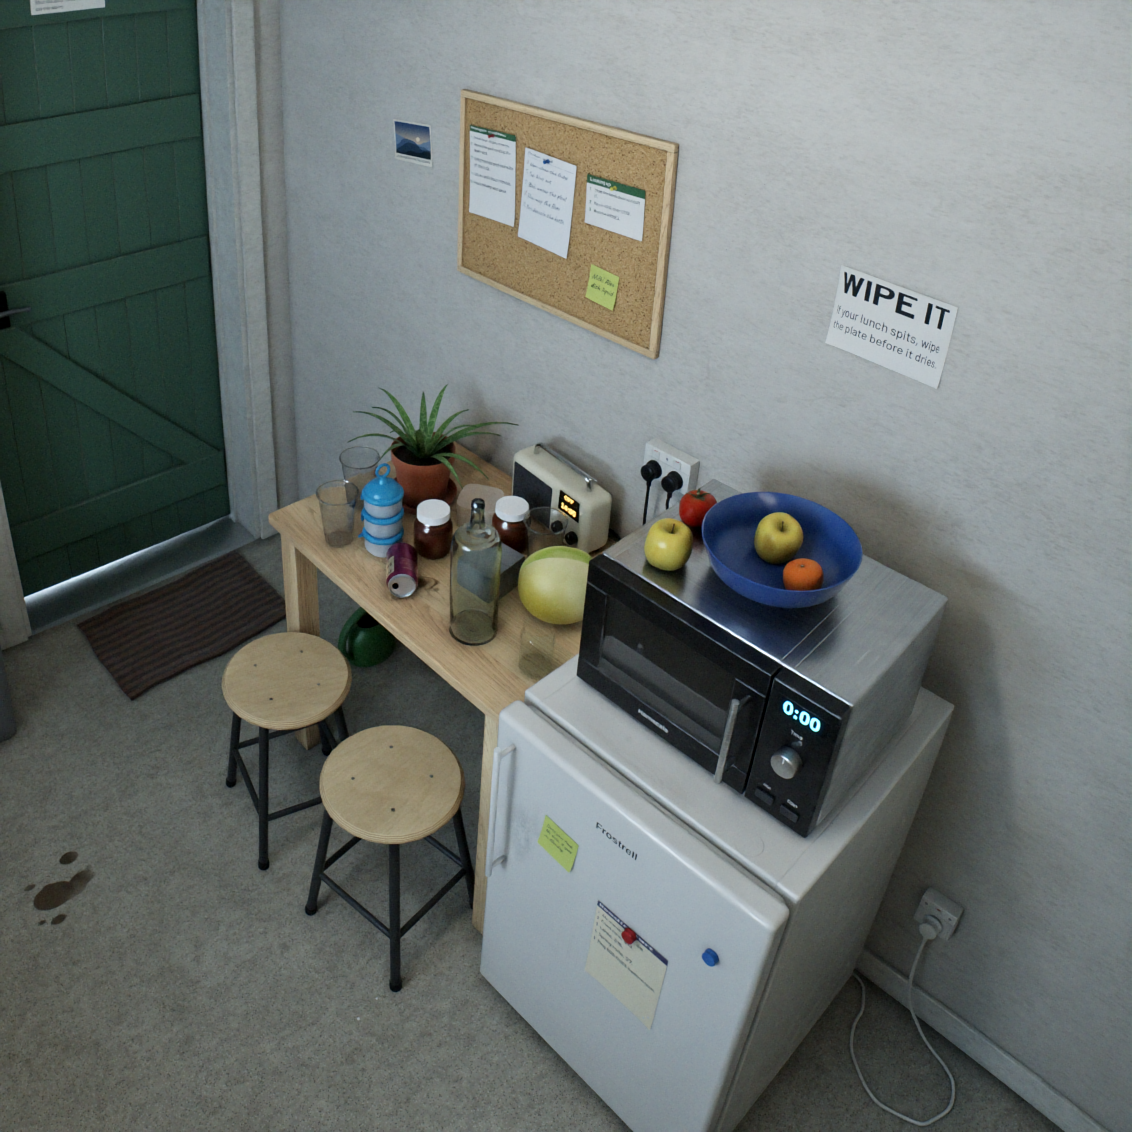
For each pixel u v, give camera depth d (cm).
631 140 189.6
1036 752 143.5
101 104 271.8
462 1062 164.2
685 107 180.2
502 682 173.7
